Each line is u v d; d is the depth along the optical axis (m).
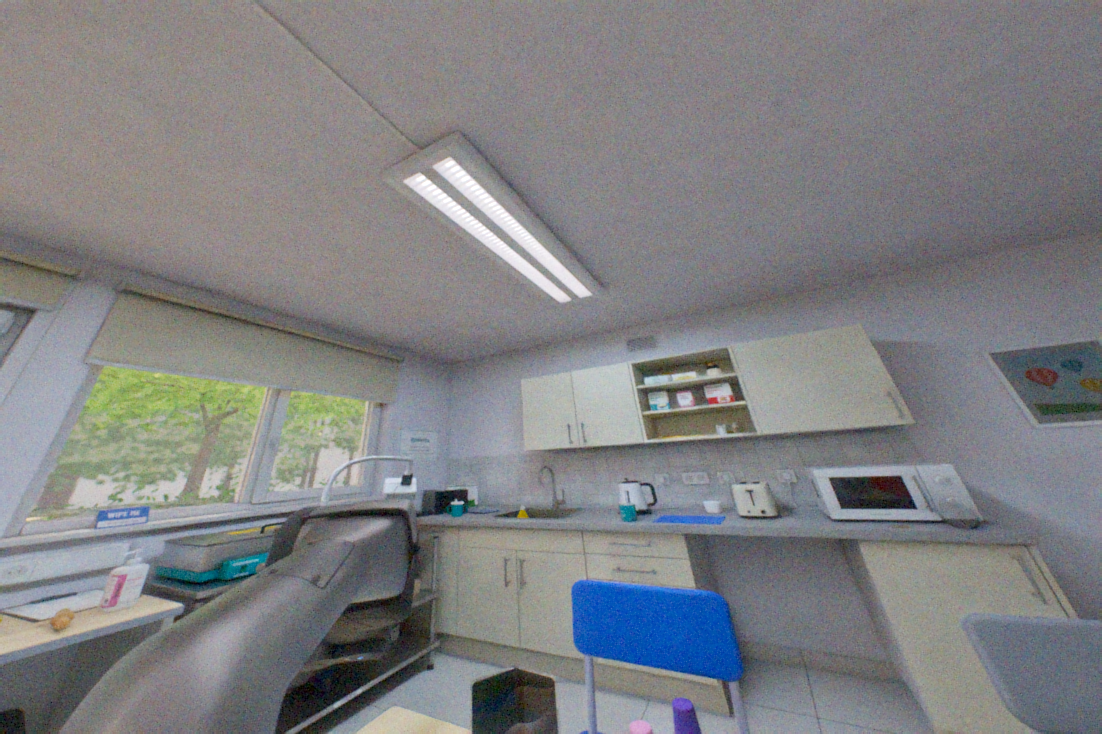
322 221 1.458
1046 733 0.610
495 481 2.828
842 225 1.663
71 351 1.489
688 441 2.294
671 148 1.199
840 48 0.926
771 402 1.905
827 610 1.754
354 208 1.396
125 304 1.659
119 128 1.035
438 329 2.651
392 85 0.958
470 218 1.428
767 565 1.916
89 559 1.352
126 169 1.171
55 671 1.237
